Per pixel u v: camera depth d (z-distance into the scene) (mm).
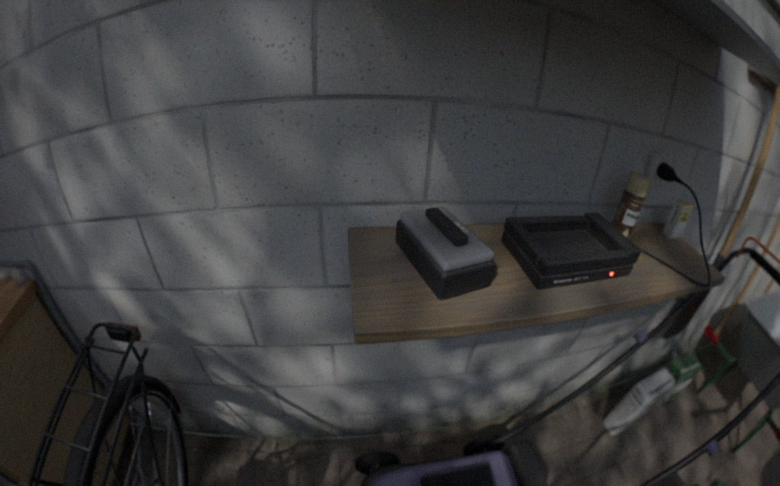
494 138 581
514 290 506
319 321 786
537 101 546
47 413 551
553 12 449
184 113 479
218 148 526
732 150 647
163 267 644
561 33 472
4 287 536
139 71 419
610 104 556
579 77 522
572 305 477
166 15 378
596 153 619
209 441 1079
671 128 595
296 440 1145
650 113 571
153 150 502
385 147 570
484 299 488
